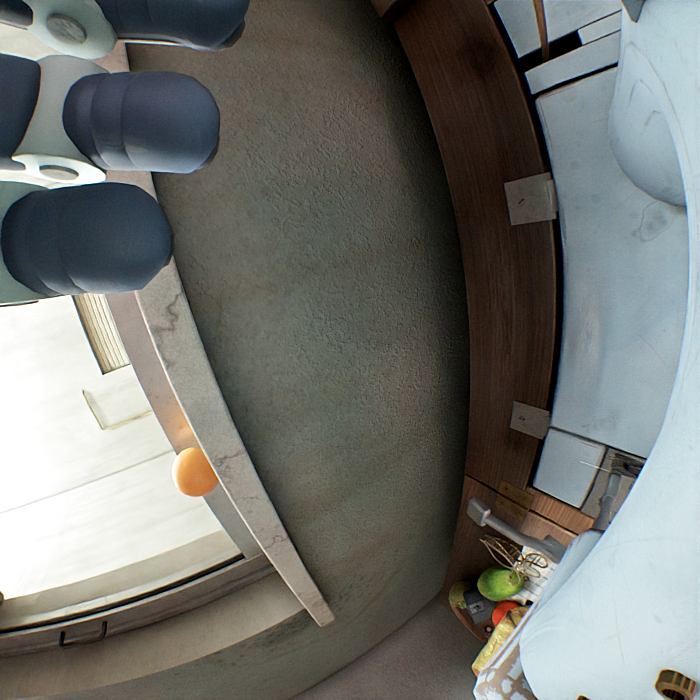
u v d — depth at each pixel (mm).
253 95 167
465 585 309
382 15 138
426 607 561
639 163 51
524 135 121
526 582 207
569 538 156
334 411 246
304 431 234
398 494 324
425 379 303
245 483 182
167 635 258
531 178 132
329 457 253
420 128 249
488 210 174
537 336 171
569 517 157
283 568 215
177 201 161
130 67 123
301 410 229
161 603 288
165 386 265
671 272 67
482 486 267
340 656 407
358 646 433
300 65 177
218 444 169
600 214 97
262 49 160
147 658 216
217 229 176
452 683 317
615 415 114
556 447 165
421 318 283
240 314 193
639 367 95
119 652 219
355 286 235
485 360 228
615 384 113
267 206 189
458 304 315
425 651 431
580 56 60
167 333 146
